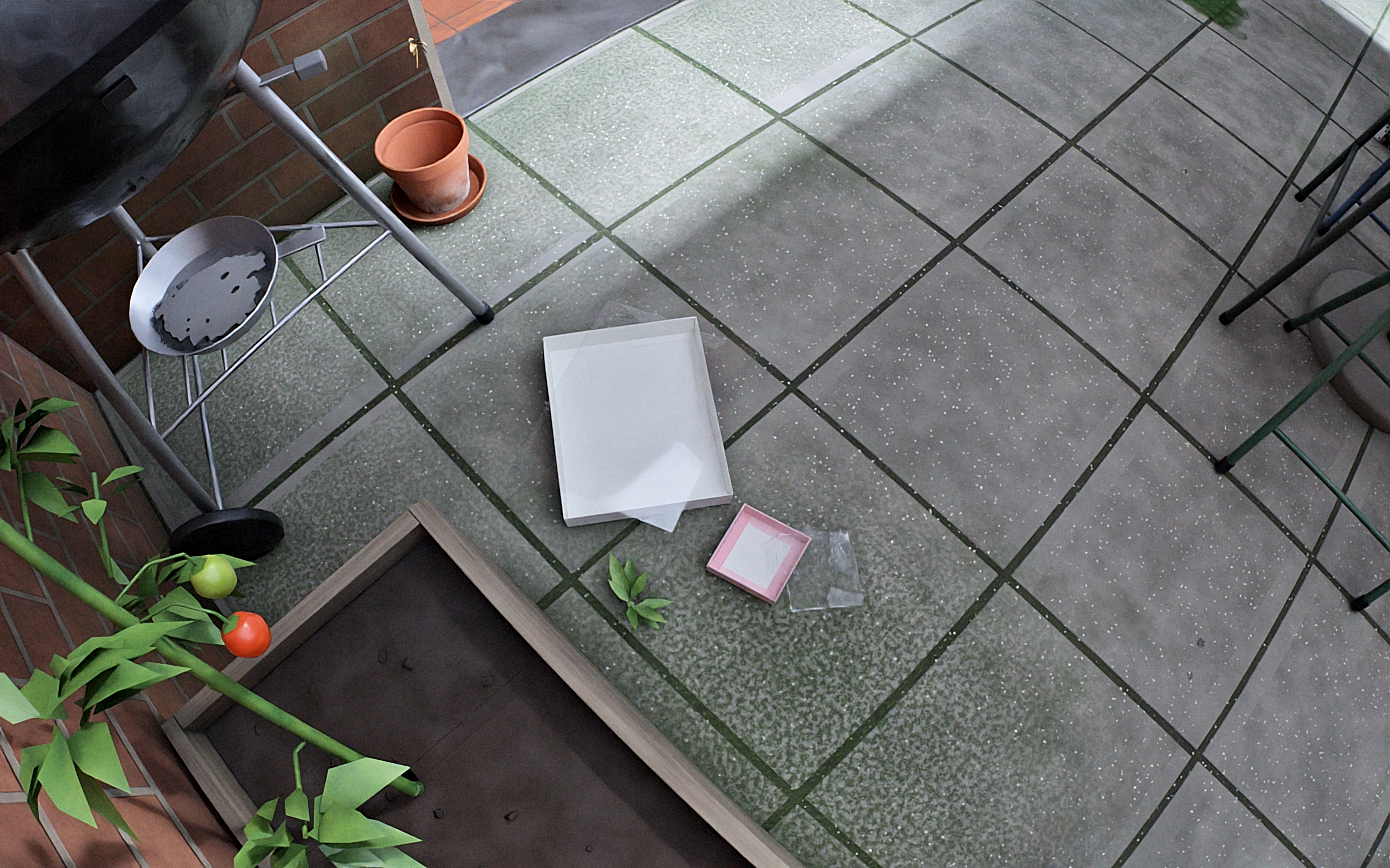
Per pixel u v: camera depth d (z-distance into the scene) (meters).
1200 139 1.346
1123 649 0.945
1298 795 0.858
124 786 0.245
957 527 1.008
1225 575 0.987
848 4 1.442
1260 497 1.037
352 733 0.613
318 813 0.399
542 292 1.130
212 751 0.591
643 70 1.331
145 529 0.901
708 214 1.197
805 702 0.915
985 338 1.125
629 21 1.389
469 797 0.597
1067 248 1.203
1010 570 0.988
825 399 1.075
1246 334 1.156
